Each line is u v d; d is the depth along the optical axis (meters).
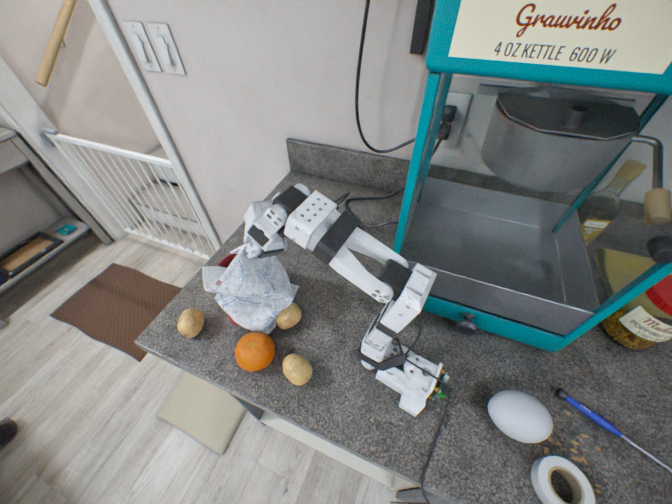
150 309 1.597
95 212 1.787
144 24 0.739
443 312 0.509
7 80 1.291
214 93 0.807
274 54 0.665
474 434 0.408
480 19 0.220
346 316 0.538
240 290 0.441
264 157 0.906
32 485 1.090
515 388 0.447
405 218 0.394
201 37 0.704
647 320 0.434
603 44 0.204
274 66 0.685
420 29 0.516
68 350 1.450
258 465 1.116
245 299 0.471
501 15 0.214
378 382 0.458
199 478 1.093
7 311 1.612
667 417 0.416
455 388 0.449
